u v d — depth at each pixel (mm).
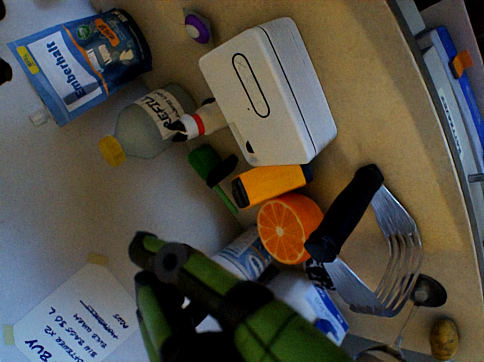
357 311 313
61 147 436
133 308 499
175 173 554
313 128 282
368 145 297
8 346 374
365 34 221
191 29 311
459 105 477
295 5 241
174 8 334
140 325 135
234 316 94
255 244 517
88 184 463
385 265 399
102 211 476
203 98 425
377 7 198
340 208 272
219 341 93
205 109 377
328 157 346
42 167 419
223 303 97
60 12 420
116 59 405
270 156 319
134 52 407
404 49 208
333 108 296
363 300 282
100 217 474
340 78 267
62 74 370
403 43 205
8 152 386
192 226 571
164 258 113
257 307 94
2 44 372
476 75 537
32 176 410
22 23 386
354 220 271
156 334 100
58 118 370
